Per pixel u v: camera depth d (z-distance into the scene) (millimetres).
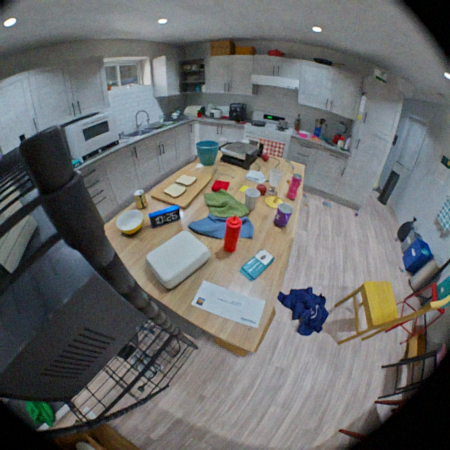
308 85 1798
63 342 140
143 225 813
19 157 160
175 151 2832
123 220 800
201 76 2615
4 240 146
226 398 655
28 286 147
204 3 848
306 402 493
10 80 536
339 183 2122
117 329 257
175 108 3162
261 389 683
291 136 2174
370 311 650
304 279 1410
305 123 2405
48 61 900
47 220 265
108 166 1802
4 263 134
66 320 149
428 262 710
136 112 2417
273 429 363
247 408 566
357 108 1534
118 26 1076
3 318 88
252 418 486
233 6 884
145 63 2168
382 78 993
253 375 789
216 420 501
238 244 717
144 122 2648
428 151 1023
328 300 1183
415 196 1425
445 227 577
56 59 971
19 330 90
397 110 992
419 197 1305
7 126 730
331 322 1005
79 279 177
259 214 864
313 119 2283
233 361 901
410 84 768
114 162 1867
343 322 966
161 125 2440
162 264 560
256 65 2007
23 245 193
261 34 1603
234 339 413
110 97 1901
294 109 2374
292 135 2161
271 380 731
